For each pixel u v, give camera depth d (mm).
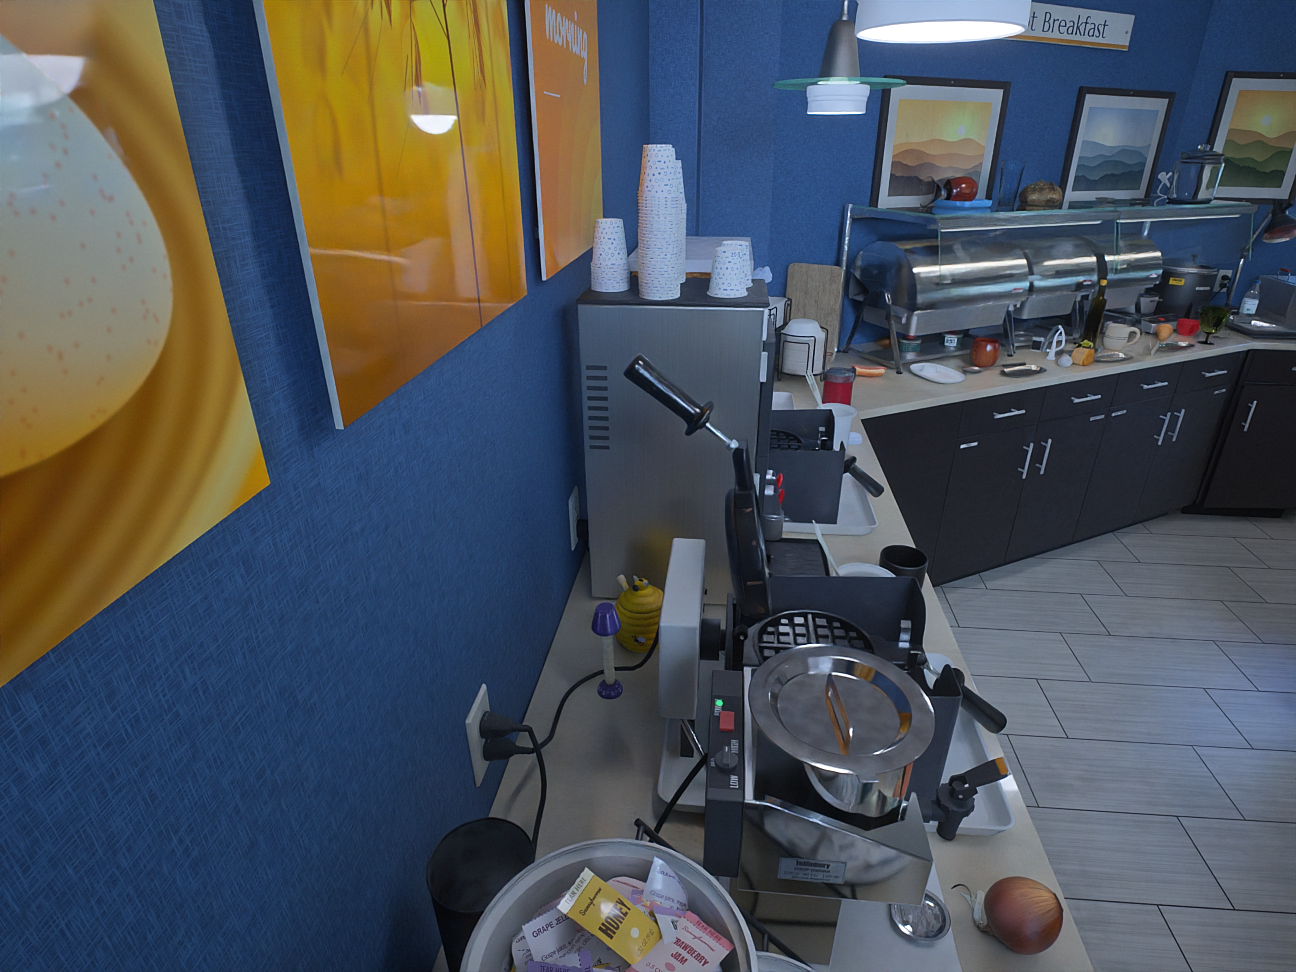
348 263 500
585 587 1437
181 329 348
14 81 256
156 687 374
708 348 1153
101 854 341
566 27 1084
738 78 2534
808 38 2505
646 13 2179
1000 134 2975
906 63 2696
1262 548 3357
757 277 2725
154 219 327
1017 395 2680
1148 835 1964
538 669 1201
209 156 395
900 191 2902
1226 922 1731
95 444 302
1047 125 3086
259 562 458
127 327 315
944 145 2898
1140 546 3387
